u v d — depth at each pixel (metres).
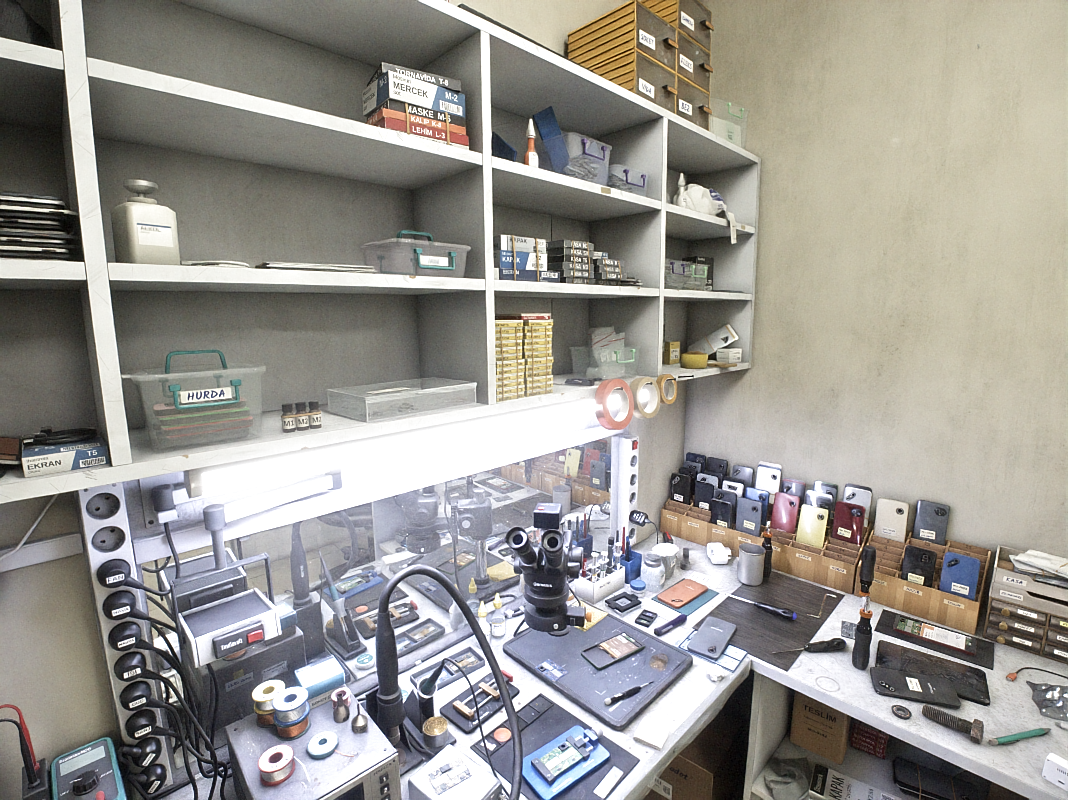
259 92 0.822
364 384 1.008
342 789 0.696
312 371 0.934
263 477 0.695
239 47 0.794
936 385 1.348
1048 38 1.107
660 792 1.515
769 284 1.638
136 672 0.726
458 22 0.812
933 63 1.267
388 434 0.820
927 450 1.379
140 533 0.768
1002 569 1.157
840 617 1.304
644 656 1.147
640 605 1.365
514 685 1.083
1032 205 1.167
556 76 1.007
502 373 0.963
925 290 1.342
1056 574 1.091
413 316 1.068
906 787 1.148
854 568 1.396
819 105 1.470
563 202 1.167
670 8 1.249
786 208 1.573
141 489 0.761
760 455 1.725
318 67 0.881
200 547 0.815
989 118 1.203
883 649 1.156
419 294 1.047
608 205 1.203
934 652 1.153
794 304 1.590
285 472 0.714
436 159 0.833
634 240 1.319
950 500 1.353
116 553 0.717
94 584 0.702
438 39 0.863
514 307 1.260
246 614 0.778
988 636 1.189
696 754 1.461
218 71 0.778
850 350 1.491
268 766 0.700
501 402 0.959
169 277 0.579
